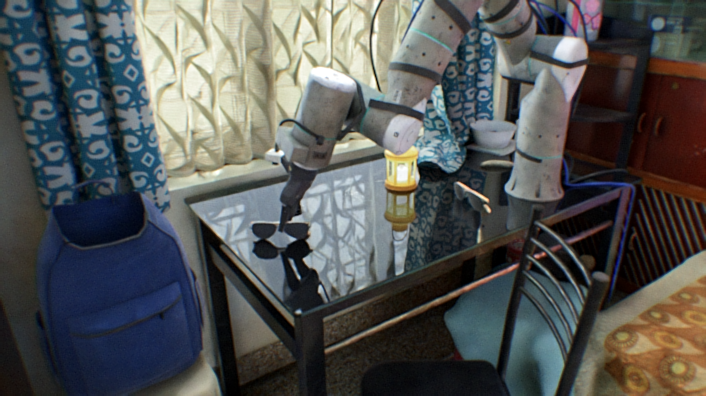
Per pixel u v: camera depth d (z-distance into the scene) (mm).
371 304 2054
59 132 1096
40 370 1393
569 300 977
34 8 1111
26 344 1349
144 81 1169
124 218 1088
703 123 1881
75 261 917
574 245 2479
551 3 2098
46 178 1111
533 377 1370
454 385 1206
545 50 1269
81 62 1068
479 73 1808
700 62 1844
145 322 981
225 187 1532
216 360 1722
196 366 1141
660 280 1744
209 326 1661
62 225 1007
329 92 993
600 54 2141
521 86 2161
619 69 2092
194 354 1121
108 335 942
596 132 2243
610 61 2113
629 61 2048
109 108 1262
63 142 1109
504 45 1261
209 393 1084
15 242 1255
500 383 1221
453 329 1487
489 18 1179
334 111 1016
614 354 1463
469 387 1199
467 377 1230
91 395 996
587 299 864
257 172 1578
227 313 1582
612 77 2125
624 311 1575
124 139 1182
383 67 1842
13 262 1267
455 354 1562
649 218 2142
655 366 1374
